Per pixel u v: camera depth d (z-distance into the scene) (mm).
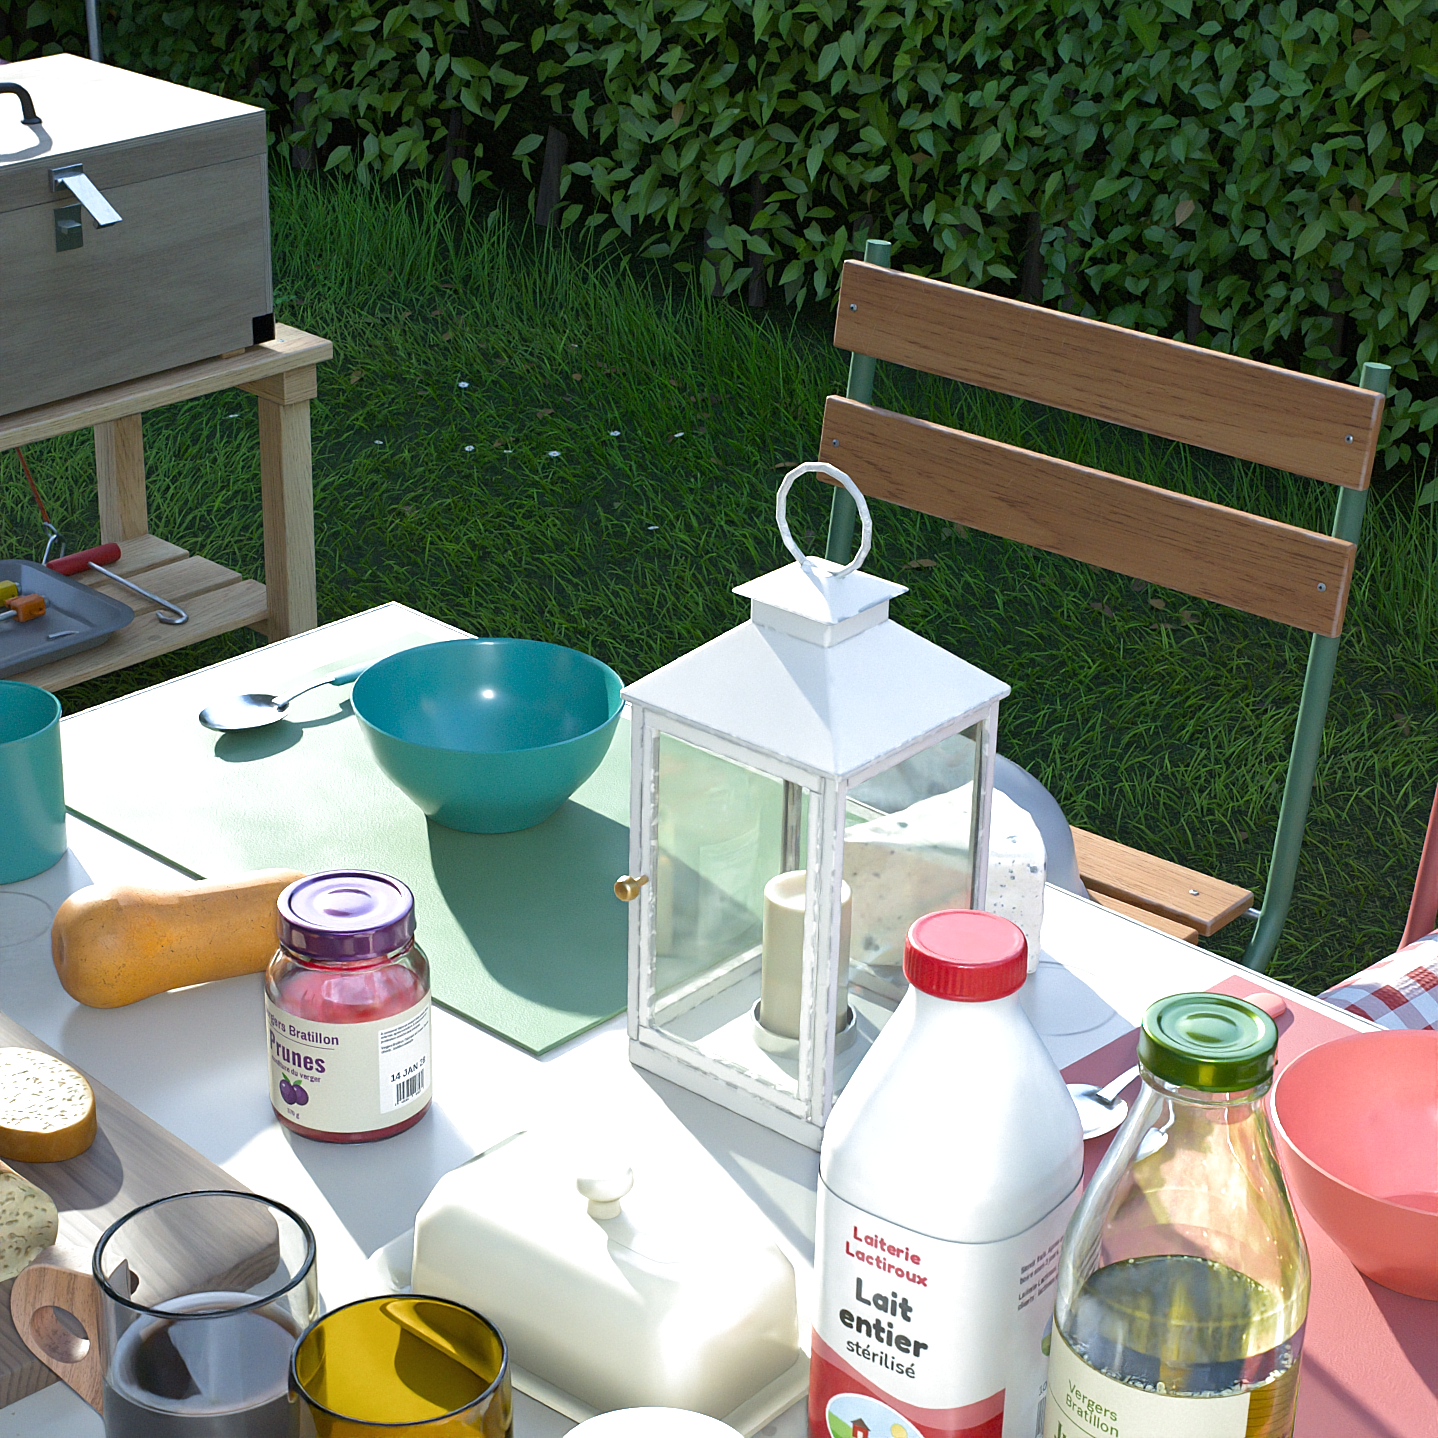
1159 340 2063
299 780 1673
